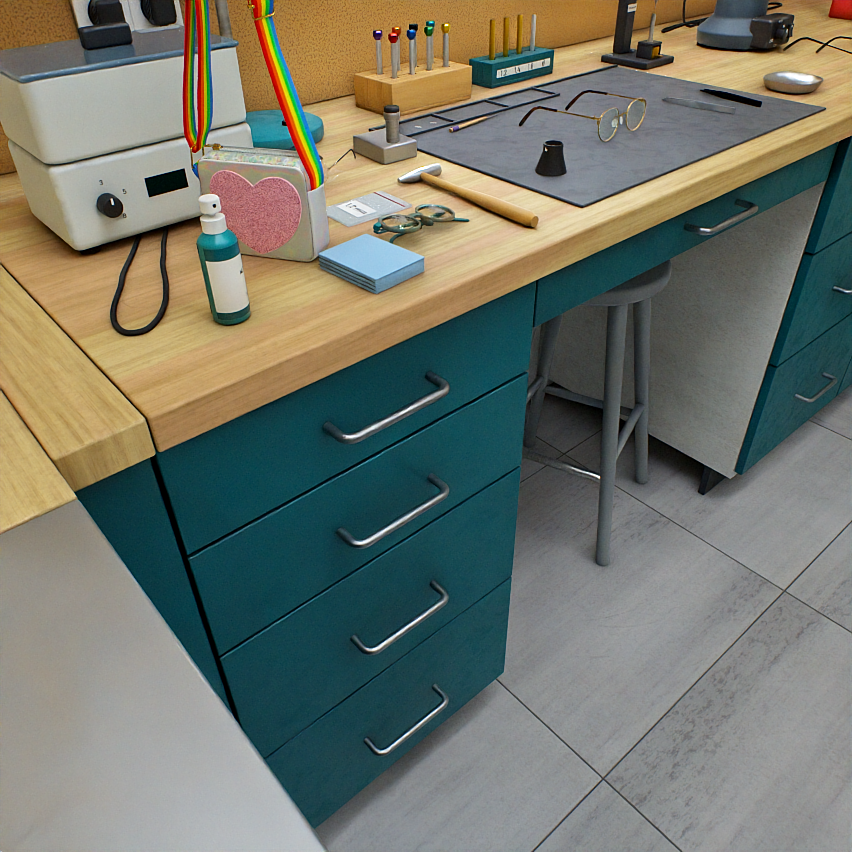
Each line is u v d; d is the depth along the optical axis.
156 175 0.763
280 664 0.821
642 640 1.435
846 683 1.352
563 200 0.852
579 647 1.425
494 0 1.363
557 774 1.230
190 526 0.641
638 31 1.653
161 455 0.586
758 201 1.103
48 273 0.732
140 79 0.711
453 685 1.147
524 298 0.808
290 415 0.658
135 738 0.341
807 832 1.149
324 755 0.981
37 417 0.541
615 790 1.208
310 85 1.198
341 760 1.018
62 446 0.514
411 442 0.793
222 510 0.657
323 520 0.756
